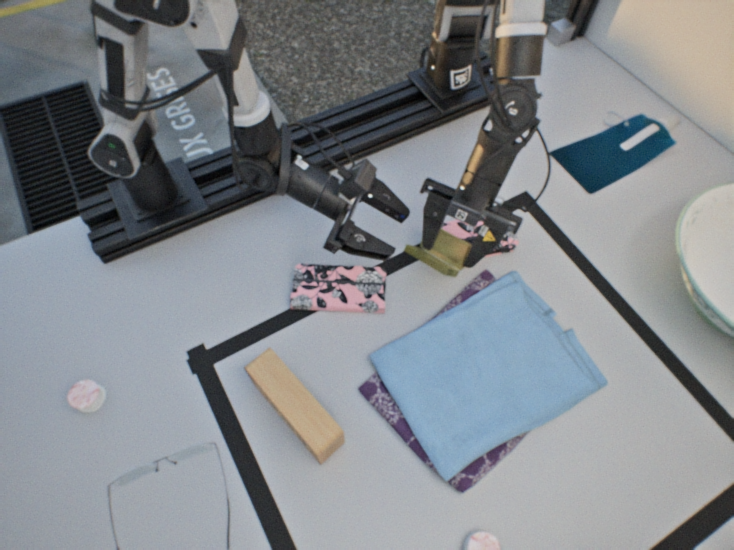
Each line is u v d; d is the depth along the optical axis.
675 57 0.944
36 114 2.121
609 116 0.972
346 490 0.622
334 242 0.666
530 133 0.640
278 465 0.636
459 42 0.848
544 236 0.824
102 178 1.972
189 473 0.629
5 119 2.108
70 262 0.785
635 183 0.886
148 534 0.594
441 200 0.689
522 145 0.630
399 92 0.939
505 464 0.641
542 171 0.897
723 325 0.663
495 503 0.617
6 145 2.025
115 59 0.542
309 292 0.744
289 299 0.757
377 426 0.663
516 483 0.629
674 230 0.835
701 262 0.765
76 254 0.793
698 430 0.667
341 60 2.340
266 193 0.845
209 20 0.482
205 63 0.529
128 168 0.672
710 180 0.892
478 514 0.611
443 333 0.705
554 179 0.888
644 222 0.842
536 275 0.786
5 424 0.657
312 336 0.727
